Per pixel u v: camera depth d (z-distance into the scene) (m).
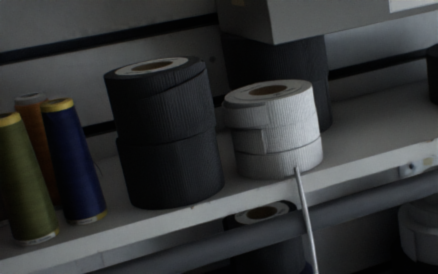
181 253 0.622
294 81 0.695
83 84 0.780
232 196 0.633
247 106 0.636
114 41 0.795
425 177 0.705
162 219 0.613
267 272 0.811
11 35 0.739
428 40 0.935
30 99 0.631
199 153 0.620
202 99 0.610
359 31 0.893
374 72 0.917
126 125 0.608
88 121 0.793
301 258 0.834
